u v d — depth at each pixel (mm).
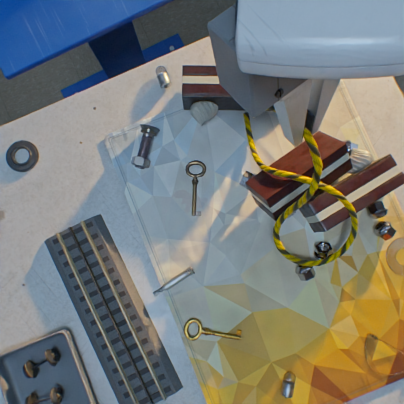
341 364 495
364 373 494
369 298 503
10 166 522
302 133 330
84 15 554
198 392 497
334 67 136
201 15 1498
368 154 478
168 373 492
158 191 517
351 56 131
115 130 529
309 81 254
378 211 489
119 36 795
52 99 1472
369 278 505
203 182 518
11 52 550
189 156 521
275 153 521
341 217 460
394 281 504
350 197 462
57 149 527
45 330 505
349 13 128
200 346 499
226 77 227
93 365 501
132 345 493
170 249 510
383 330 499
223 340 499
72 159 526
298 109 286
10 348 504
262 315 502
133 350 494
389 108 529
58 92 1475
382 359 496
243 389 494
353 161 481
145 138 504
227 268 507
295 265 507
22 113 1468
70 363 499
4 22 554
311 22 130
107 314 497
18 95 1475
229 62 207
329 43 130
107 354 494
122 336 494
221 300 504
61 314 507
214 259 509
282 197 454
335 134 522
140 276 511
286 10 133
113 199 520
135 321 497
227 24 196
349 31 128
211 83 476
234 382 494
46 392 496
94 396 498
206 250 510
